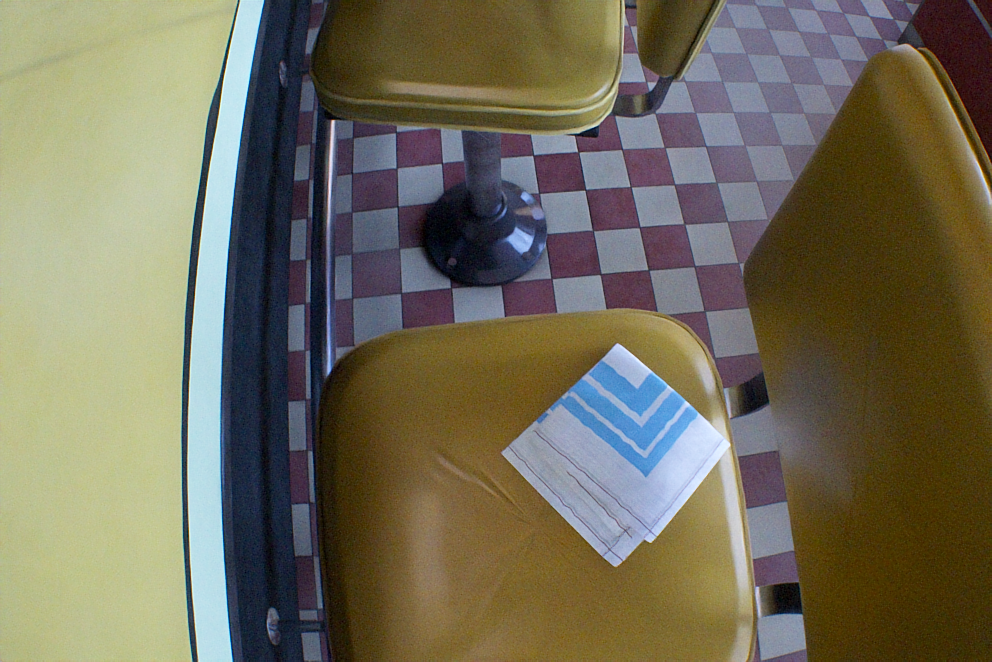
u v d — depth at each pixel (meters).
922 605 0.309
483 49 0.729
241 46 0.403
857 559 0.378
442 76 0.718
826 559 0.417
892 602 0.338
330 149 1.199
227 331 0.961
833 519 0.409
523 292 1.344
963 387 0.287
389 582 0.532
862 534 0.374
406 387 0.592
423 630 0.518
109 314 0.313
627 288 1.349
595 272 1.361
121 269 0.322
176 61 0.375
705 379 0.603
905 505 0.331
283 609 1.037
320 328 1.072
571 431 0.571
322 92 0.732
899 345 0.338
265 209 1.207
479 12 0.752
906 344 0.332
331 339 1.075
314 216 1.150
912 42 1.574
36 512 0.275
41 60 0.384
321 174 1.175
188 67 0.372
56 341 0.308
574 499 0.553
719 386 0.613
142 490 0.282
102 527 0.275
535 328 0.618
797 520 0.465
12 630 0.252
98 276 0.321
